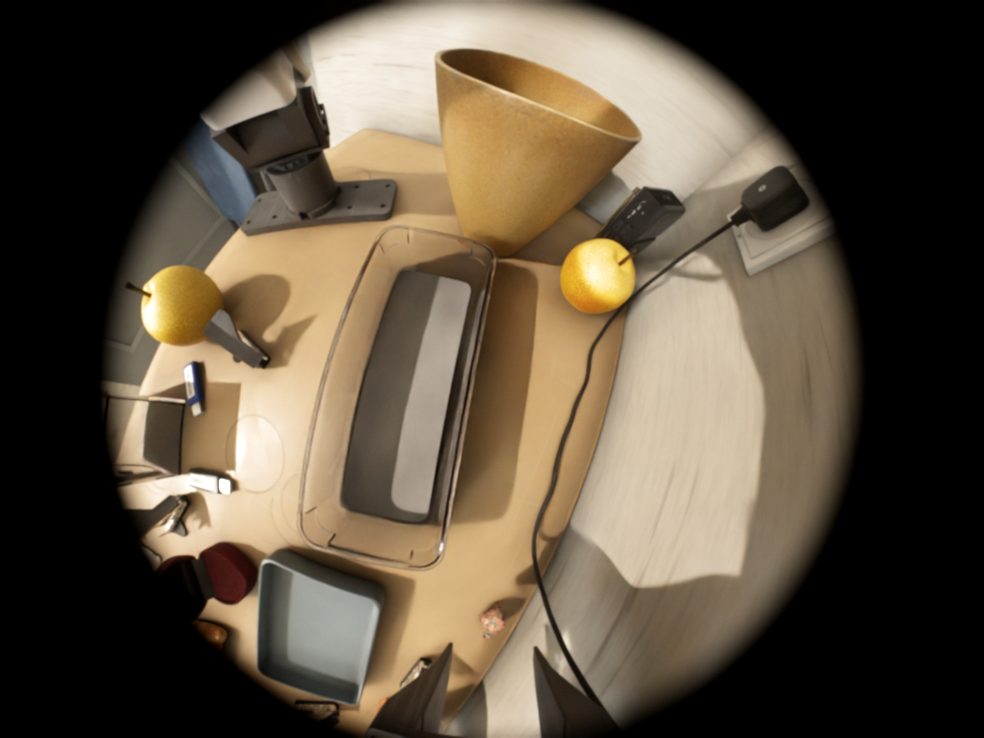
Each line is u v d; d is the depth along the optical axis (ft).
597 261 0.554
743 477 0.244
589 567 0.453
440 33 0.370
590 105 0.364
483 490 0.582
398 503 0.518
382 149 0.764
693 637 0.165
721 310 0.405
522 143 0.278
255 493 0.435
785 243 0.231
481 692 0.399
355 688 0.321
